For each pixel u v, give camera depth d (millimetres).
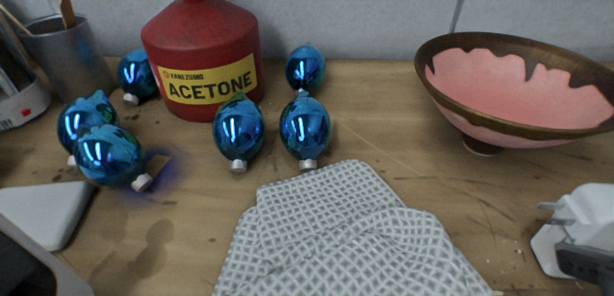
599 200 194
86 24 398
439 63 344
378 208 283
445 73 348
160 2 482
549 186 304
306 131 303
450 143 354
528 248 255
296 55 408
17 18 515
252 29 363
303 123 304
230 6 368
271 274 217
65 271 199
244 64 366
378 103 417
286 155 345
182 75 347
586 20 459
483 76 356
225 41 336
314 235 248
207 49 330
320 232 262
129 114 410
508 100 341
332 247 227
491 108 339
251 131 310
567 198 210
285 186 301
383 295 205
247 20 368
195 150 354
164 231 275
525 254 252
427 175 318
